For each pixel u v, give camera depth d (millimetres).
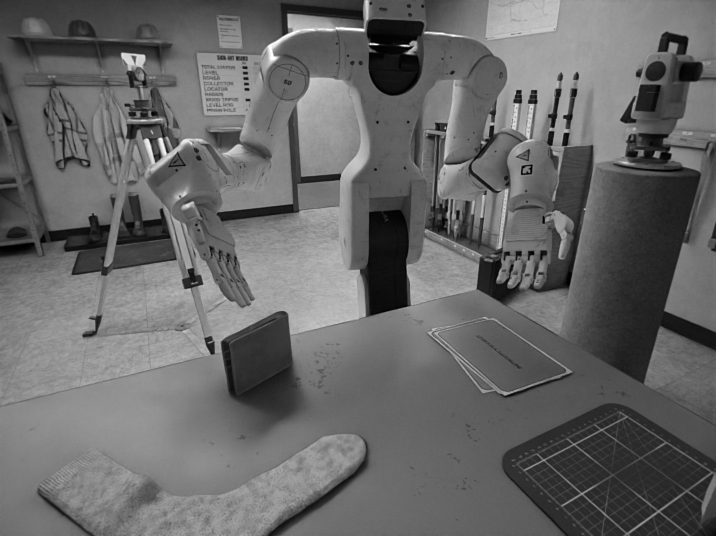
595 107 2701
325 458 471
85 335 2397
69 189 3885
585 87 2738
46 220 3881
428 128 4302
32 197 3775
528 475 459
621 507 422
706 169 2178
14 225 3781
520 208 753
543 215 730
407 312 808
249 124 990
